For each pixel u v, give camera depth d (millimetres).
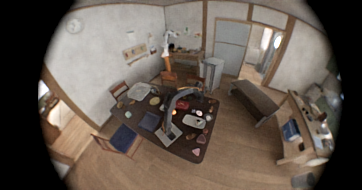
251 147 1360
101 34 1100
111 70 1618
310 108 863
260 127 1636
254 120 1780
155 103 1214
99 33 1054
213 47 2665
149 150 1397
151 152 1374
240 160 1225
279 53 1830
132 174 1060
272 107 1474
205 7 1888
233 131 1638
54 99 2115
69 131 1379
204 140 822
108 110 1770
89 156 1096
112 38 1355
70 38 599
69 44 626
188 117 1031
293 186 623
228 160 1252
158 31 2519
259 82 2942
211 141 1524
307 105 931
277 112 1615
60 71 620
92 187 696
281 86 2398
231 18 1867
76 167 824
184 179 1077
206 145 798
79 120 1718
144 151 1376
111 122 1782
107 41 1283
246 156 1257
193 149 775
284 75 2127
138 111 1112
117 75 1806
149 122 985
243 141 1466
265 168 1037
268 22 1477
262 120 1450
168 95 650
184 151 762
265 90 2583
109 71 1579
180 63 3270
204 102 1213
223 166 1191
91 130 1550
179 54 2696
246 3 1410
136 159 1256
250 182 935
